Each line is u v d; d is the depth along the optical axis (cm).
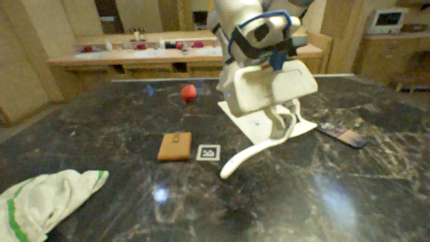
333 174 49.1
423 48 241.2
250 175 50.2
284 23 29.4
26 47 260.4
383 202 41.8
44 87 290.1
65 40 292.0
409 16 263.7
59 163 58.1
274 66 33.1
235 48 36.2
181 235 37.9
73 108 91.6
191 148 61.1
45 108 291.0
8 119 243.0
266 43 33.1
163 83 116.0
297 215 40.2
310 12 270.0
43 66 272.7
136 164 56.0
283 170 51.2
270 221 39.4
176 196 45.8
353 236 36.1
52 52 270.5
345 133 62.1
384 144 58.1
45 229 39.4
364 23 241.7
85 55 288.8
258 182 48.1
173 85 112.1
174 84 113.5
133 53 271.5
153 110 85.6
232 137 65.1
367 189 44.8
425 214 39.0
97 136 69.8
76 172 51.2
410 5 257.4
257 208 42.0
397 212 39.7
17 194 44.8
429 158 52.2
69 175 47.0
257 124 71.1
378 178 47.3
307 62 236.1
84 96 104.3
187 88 87.8
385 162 51.8
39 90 283.2
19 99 256.3
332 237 36.1
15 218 37.3
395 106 77.7
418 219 38.2
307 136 63.5
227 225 39.1
